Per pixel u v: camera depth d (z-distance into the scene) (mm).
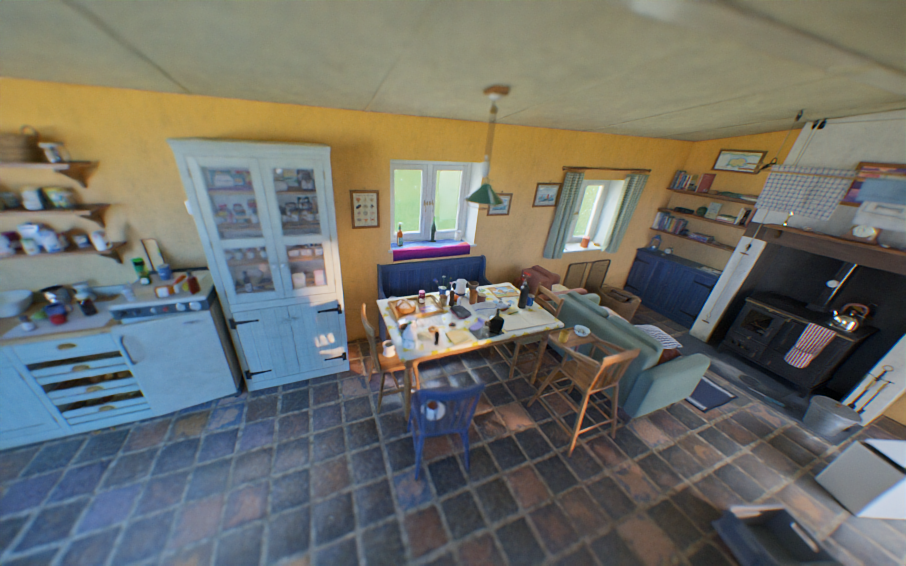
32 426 2066
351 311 3198
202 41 1271
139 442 2163
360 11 1056
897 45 1144
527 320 2552
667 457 2304
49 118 1817
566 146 3271
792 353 2875
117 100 1888
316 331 2615
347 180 2599
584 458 2256
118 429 2246
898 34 1029
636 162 3759
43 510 1759
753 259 3244
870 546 1845
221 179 2098
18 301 1980
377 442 2276
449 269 3399
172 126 2035
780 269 3356
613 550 1748
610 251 4150
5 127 1770
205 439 2214
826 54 1299
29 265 2082
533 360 2995
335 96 2028
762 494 2095
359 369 2965
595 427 2513
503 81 1744
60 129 1853
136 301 1936
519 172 3198
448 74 1638
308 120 2303
